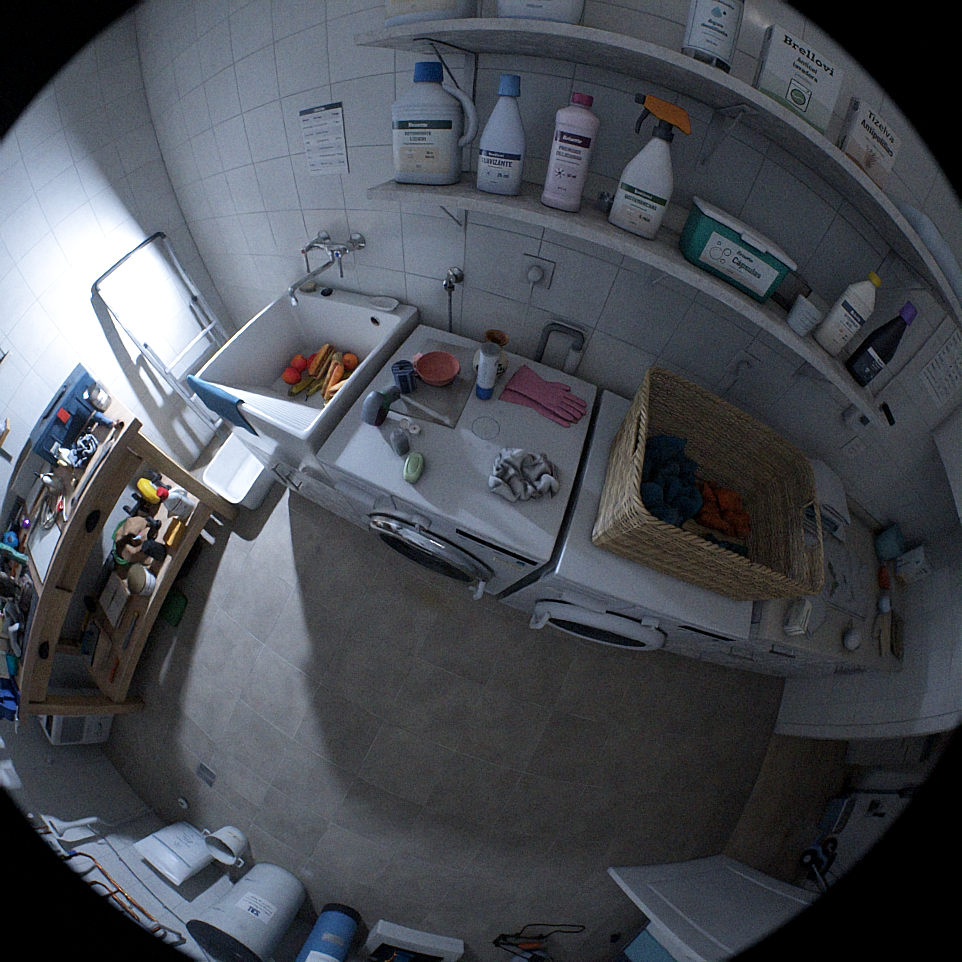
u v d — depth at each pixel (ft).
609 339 2.621
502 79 0.876
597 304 2.395
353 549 4.781
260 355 3.467
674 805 2.625
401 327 3.069
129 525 3.462
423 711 3.679
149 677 3.175
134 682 3.026
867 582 1.663
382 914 1.543
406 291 3.121
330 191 2.282
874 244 0.581
